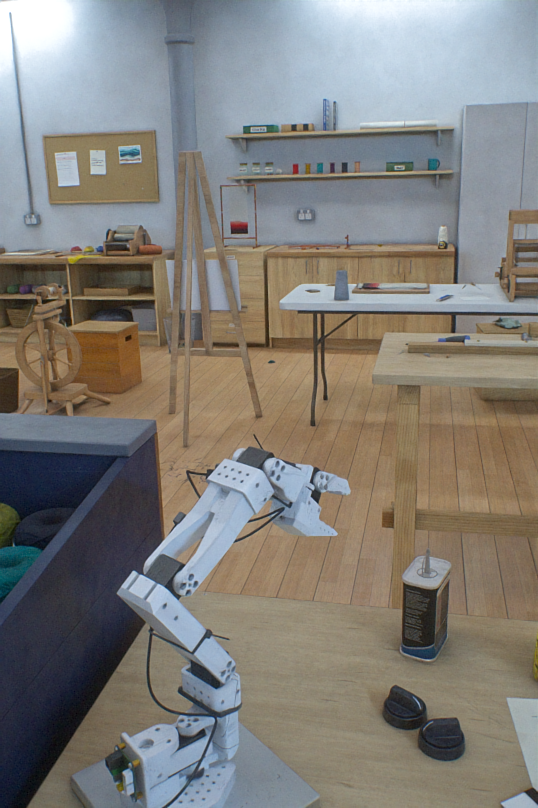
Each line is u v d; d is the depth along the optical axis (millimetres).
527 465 3742
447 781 762
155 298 6571
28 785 806
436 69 6180
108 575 994
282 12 6300
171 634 659
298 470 736
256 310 6432
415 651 952
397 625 1029
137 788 694
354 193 6591
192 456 3987
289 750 809
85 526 920
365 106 6372
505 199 5931
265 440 4202
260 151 6657
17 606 771
